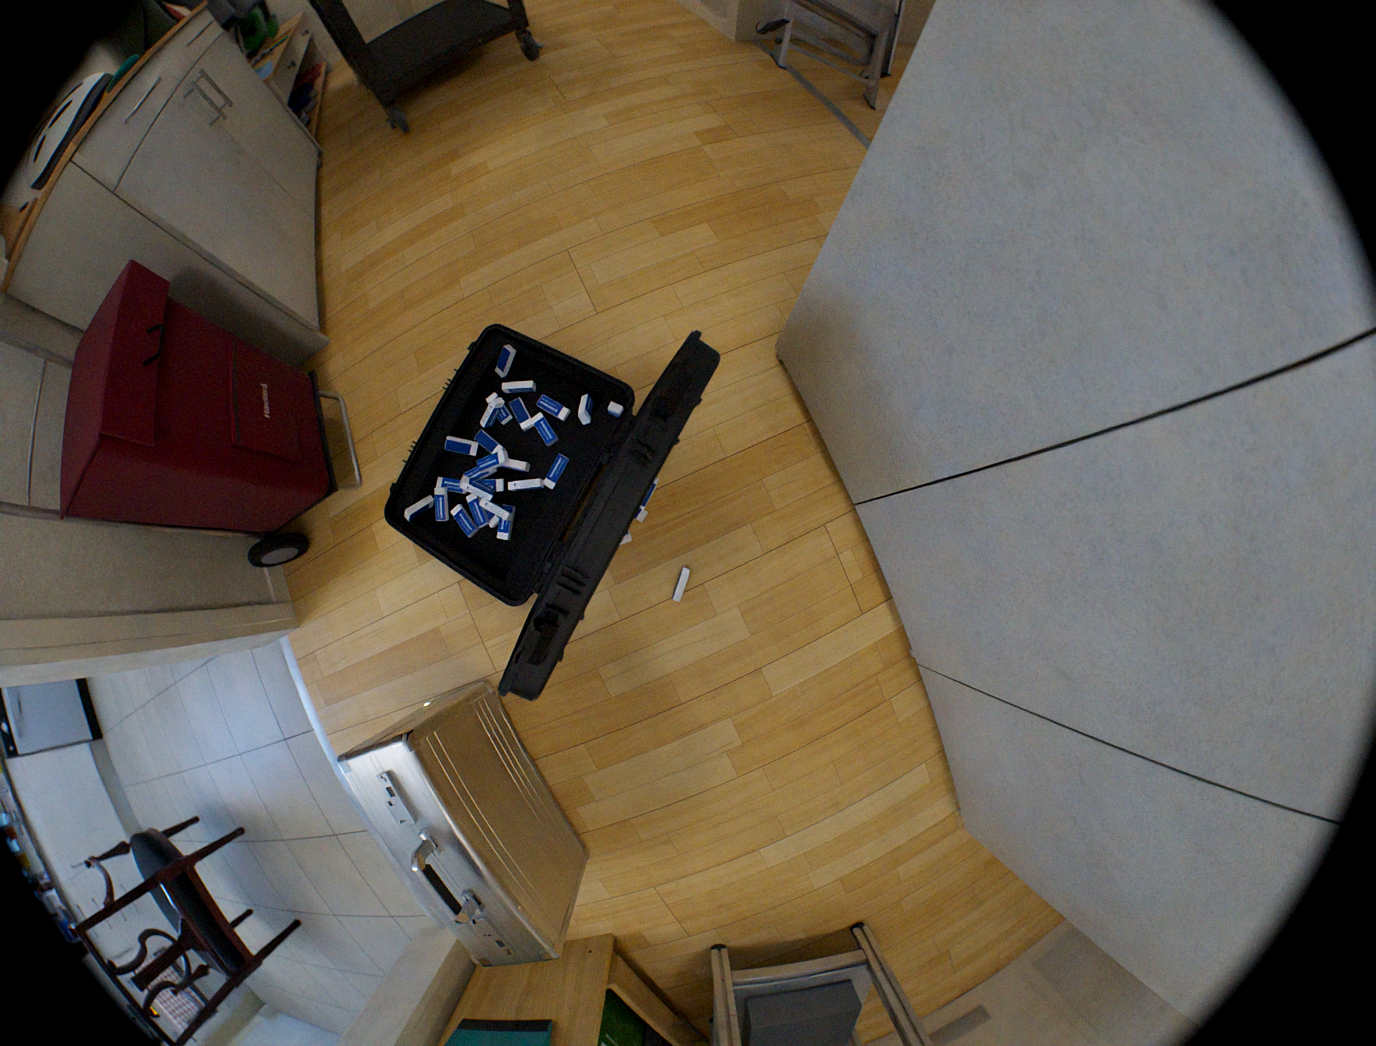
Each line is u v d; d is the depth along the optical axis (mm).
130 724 802
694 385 469
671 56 1031
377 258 953
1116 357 210
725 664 857
